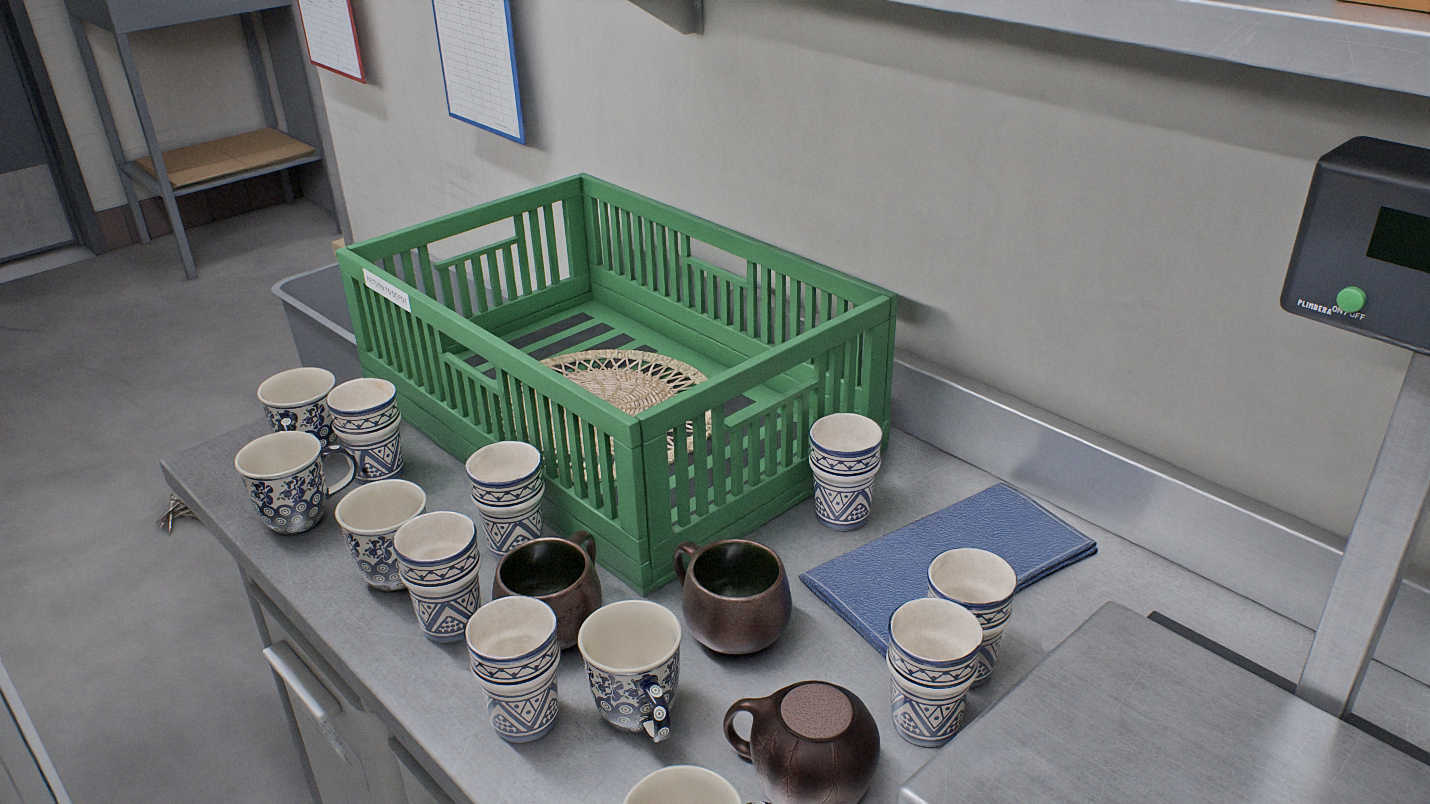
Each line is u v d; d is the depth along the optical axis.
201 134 4.330
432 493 1.334
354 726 1.346
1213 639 1.093
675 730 1.010
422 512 1.154
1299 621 1.106
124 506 2.831
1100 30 0.764
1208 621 1.115
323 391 1.418
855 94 1.312
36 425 3.178
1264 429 1.091
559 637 1.066
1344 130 0.936
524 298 1.653
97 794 2.058
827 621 1.128
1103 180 1.117
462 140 2.036
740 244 1.434
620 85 1.633
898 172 1.308
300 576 1.208
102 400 3.290
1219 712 0.922
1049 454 1.260
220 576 2.586
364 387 1.349
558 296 1.697
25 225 4.157
